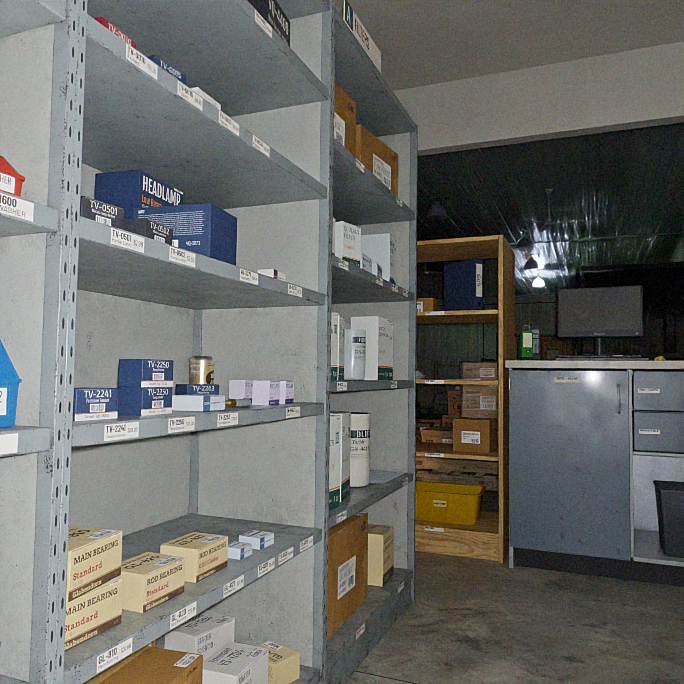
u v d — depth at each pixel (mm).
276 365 1745
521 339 3193
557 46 3286
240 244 1812
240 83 1624
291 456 1712
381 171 2371
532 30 3138
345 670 1821
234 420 1251
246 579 1290
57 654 829
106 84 1046
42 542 825
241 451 1773
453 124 3663
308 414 1579
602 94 3354
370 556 2299
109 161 1427
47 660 814
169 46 1445
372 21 3076
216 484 1799
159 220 1245
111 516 1533
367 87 2188
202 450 1824
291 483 1707
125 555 1388
